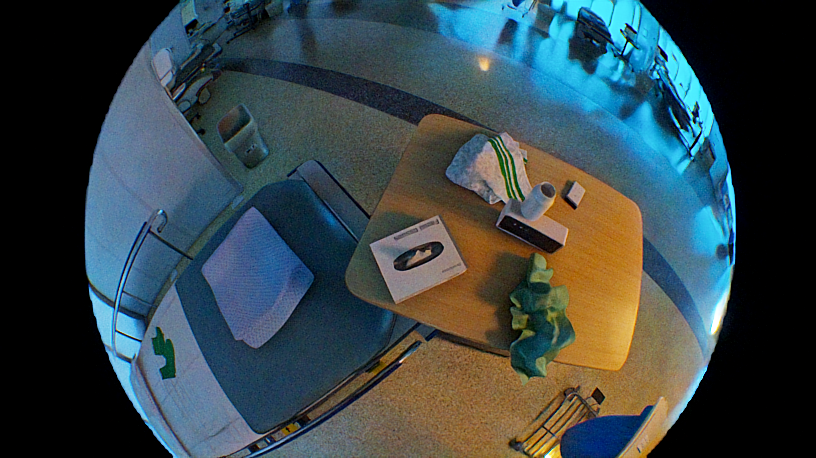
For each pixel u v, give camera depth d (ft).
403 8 9.125
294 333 2.021
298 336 2.013
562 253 1.764
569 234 1.818
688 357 2.997
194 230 4.730
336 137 5.806
